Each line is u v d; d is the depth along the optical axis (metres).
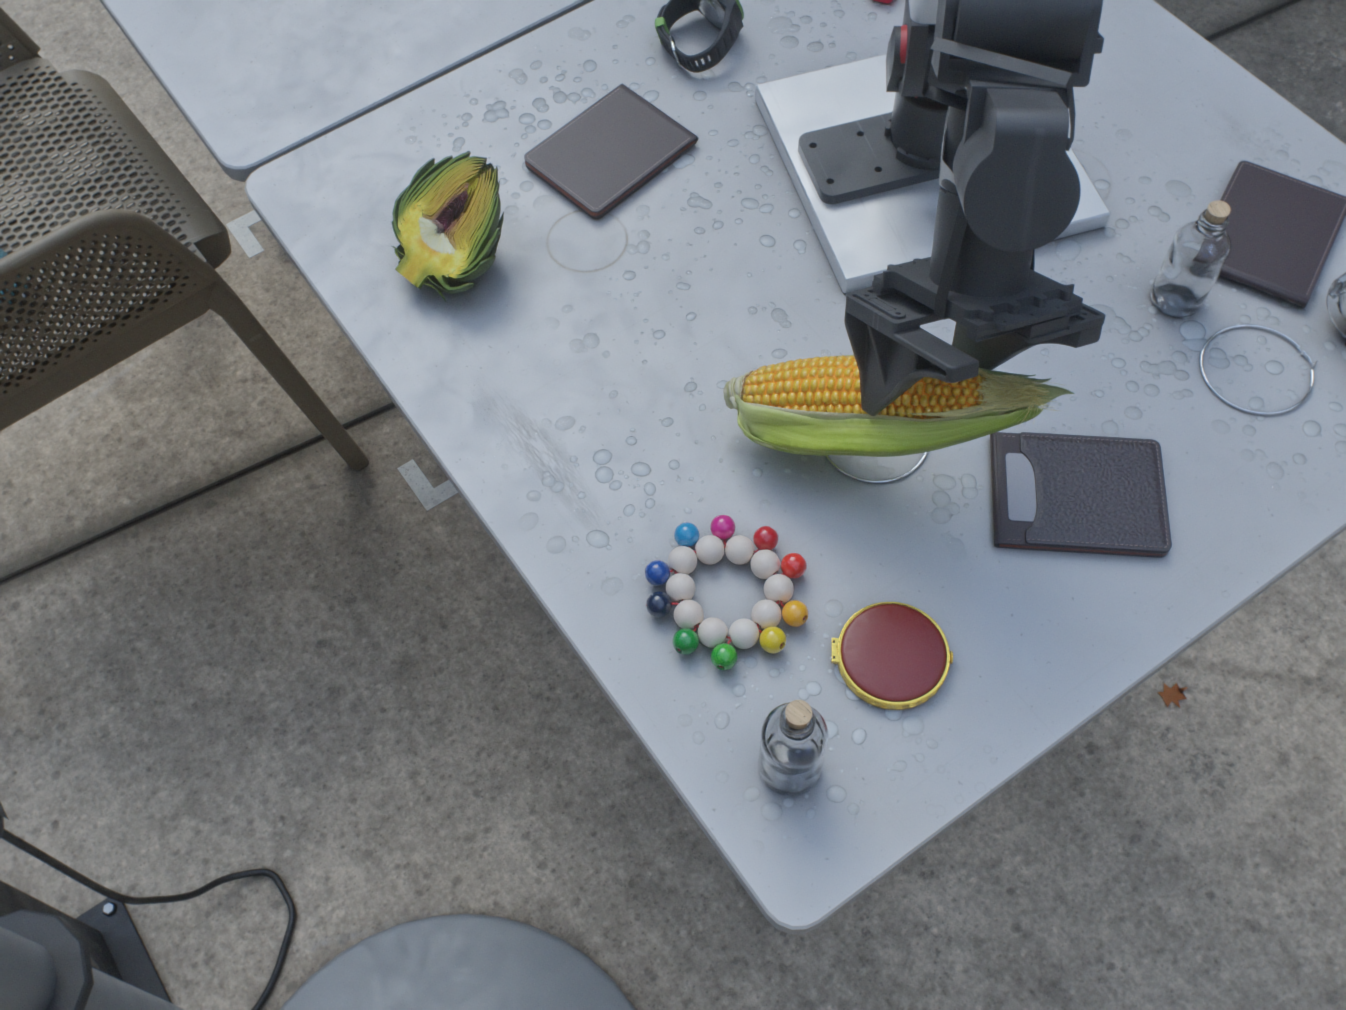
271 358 1.572
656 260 1.041
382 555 1.757
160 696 1.669
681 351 0.997
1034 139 0.645
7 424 1.398
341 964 1.479
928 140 1.019
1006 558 0.903
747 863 0.808
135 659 1.696
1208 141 1.082
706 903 1.520
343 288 1.038
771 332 1.003
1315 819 1.543
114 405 1.891
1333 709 1.608
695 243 1.048
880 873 0.802
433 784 1.601
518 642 1.689
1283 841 1.532
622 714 0.860
